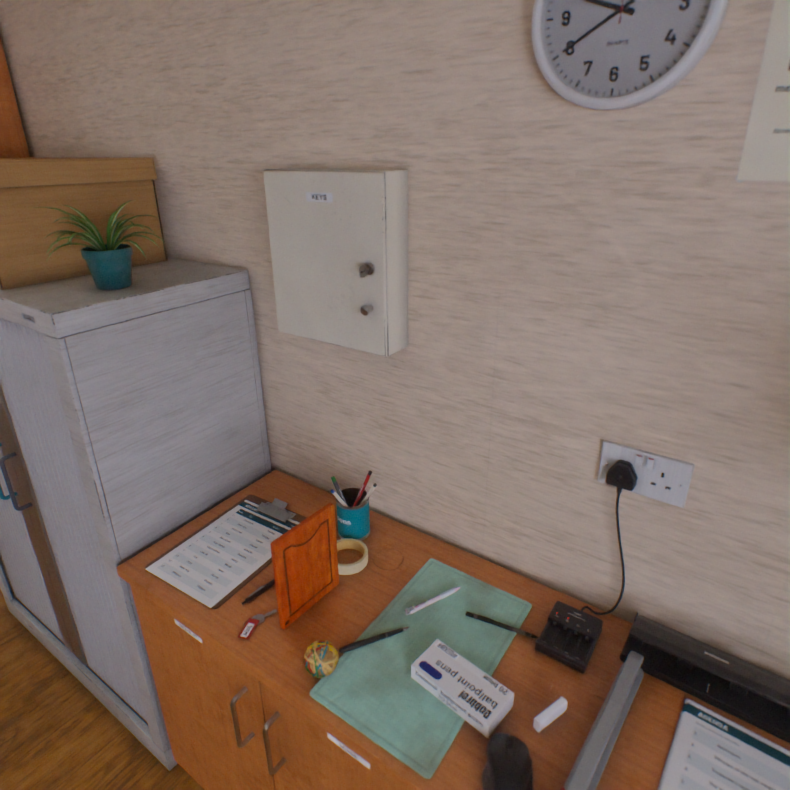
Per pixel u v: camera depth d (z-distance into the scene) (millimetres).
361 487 1288
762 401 817
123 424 1169
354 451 1379
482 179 957
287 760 1044
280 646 1007
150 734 1518
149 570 1188
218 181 1348
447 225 1025
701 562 951
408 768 806
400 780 802
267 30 1119
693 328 840
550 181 892
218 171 1337
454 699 873
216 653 1076
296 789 1063
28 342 1161
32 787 1469
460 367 1112
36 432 1310
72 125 1638
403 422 1251
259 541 1272
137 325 1147
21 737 1595
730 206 763
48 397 1196
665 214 812
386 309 1073
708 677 922
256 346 1434
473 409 1126
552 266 935
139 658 1340
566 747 832
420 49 947
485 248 996
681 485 918
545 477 1079
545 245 931
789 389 792
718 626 971
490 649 992
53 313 1008
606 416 966
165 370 1225
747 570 910
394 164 1049
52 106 1667
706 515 920
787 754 814
